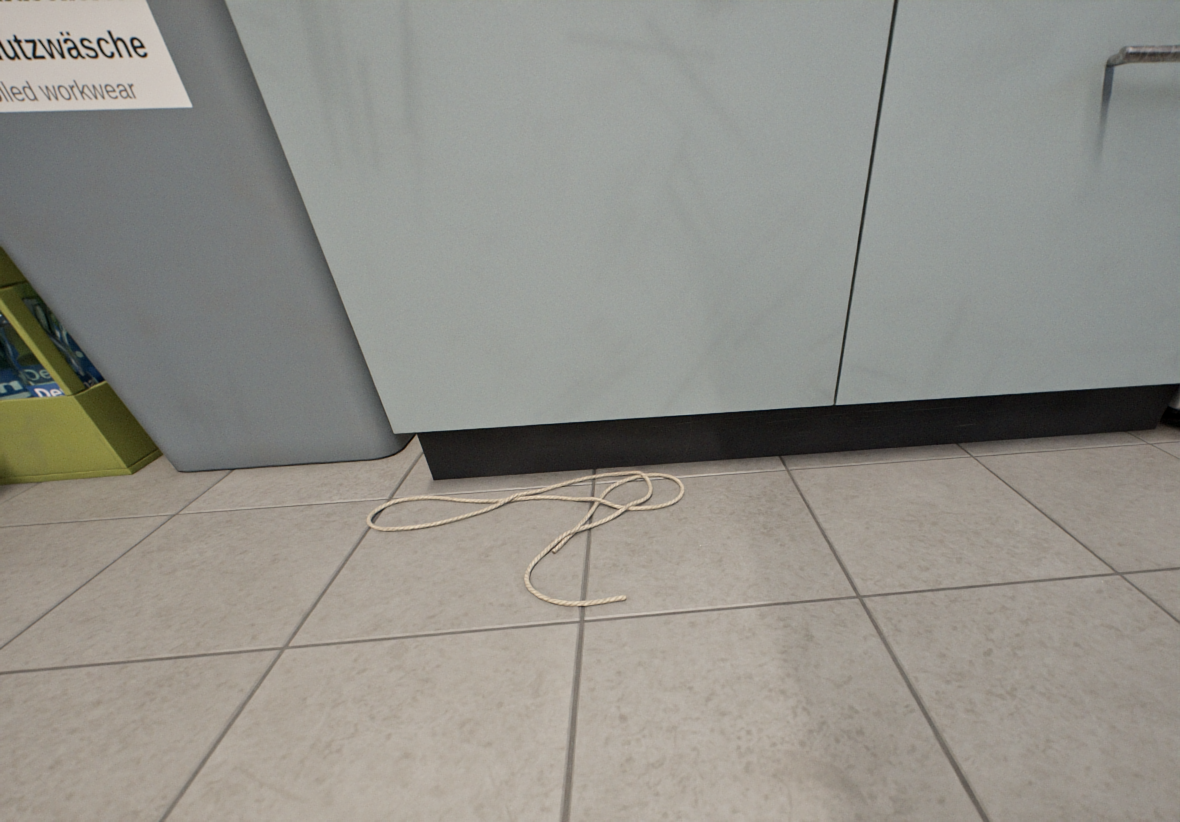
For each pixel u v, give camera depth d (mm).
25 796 396
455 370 636
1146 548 607
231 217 638
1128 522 652
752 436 804
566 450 787
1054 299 656
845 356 673
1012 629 508
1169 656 476
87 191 610
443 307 593
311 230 669
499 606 557
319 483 798
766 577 584
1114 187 588
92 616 563
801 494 733
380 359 620
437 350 620
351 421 812
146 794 395
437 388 646
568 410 680
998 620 519
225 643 524
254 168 612
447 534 673
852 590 562
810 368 678
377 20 454
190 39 543
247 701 466
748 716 436
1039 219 600
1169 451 804
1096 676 460
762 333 646
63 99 556
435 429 677
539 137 512
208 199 625
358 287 573
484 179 527
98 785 402
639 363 653
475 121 500
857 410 795
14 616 566
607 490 744
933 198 577
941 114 533
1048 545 617
